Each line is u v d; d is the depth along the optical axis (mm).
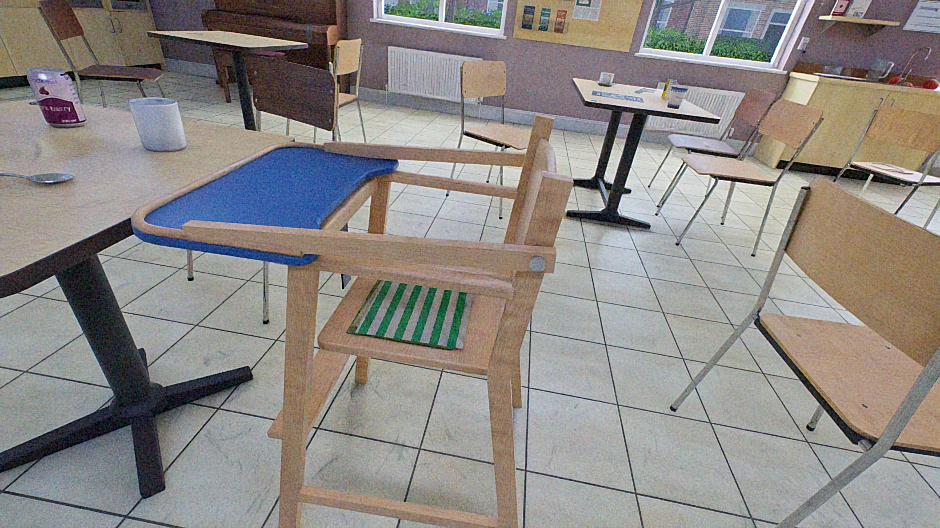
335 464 1087
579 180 3223
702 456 1233
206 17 4419
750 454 1259
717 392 1467
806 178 4199
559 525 1017
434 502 1031
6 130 862
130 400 1070
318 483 1040
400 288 848
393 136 3889
